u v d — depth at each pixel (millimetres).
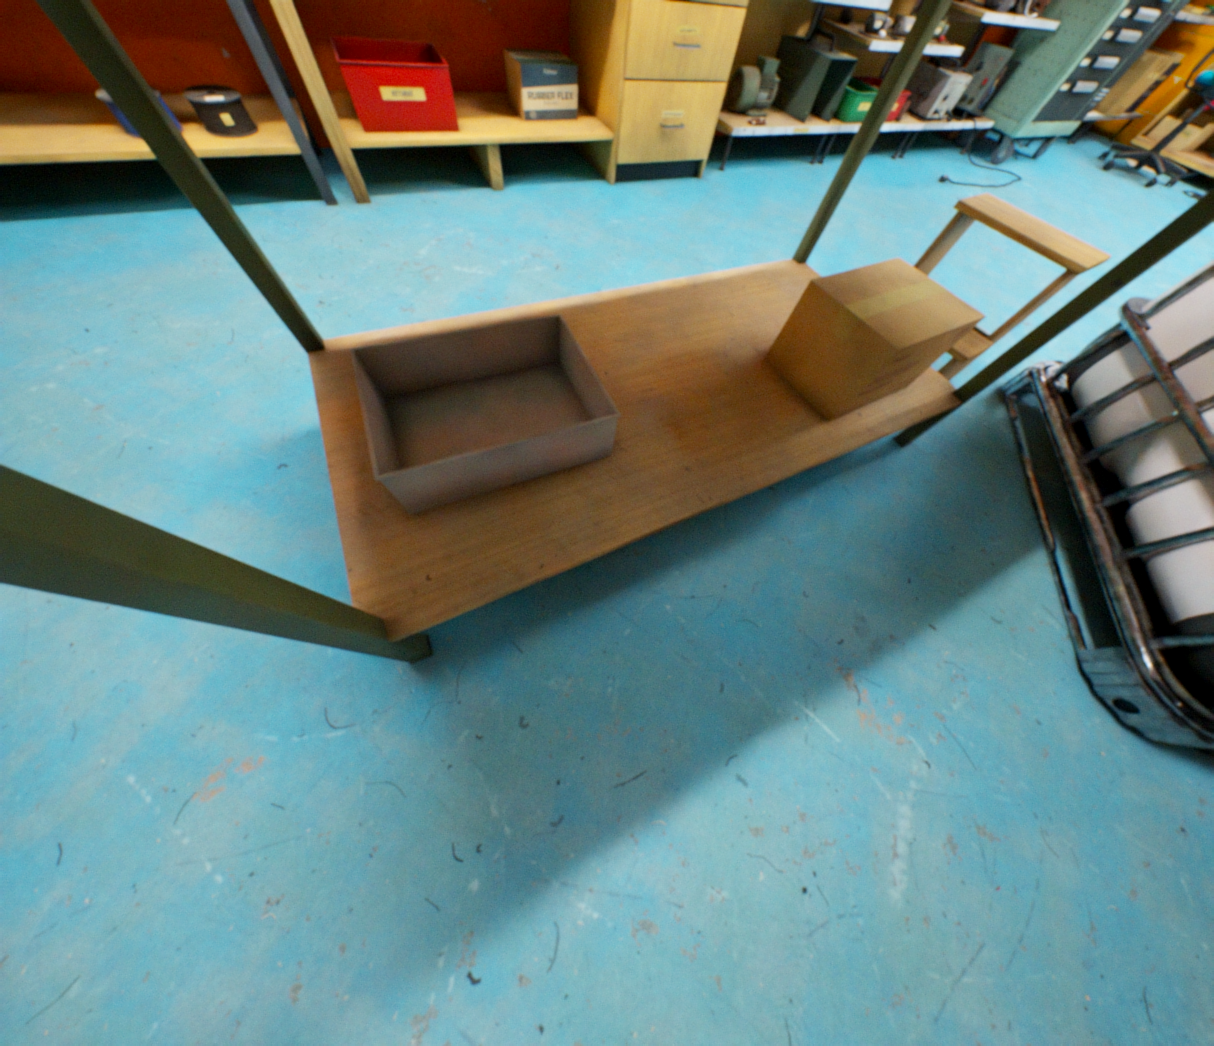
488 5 1481
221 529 752
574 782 615
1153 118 3242
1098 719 768
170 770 565
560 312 924
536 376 798
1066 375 1145
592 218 1568
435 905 527
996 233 2004
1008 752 716
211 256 1164
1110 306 1726
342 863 537
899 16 2047
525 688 675
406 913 520
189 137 1177
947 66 2180
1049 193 2452
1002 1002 545
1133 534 858
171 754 574
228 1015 461
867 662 771
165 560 234
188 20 1237
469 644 700
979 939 577
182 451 827
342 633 421
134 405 870
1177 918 619
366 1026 469
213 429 863
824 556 884
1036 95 2333
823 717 709
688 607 784
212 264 1146
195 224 1235
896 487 1019
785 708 709
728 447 767
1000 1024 534
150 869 513
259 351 995
